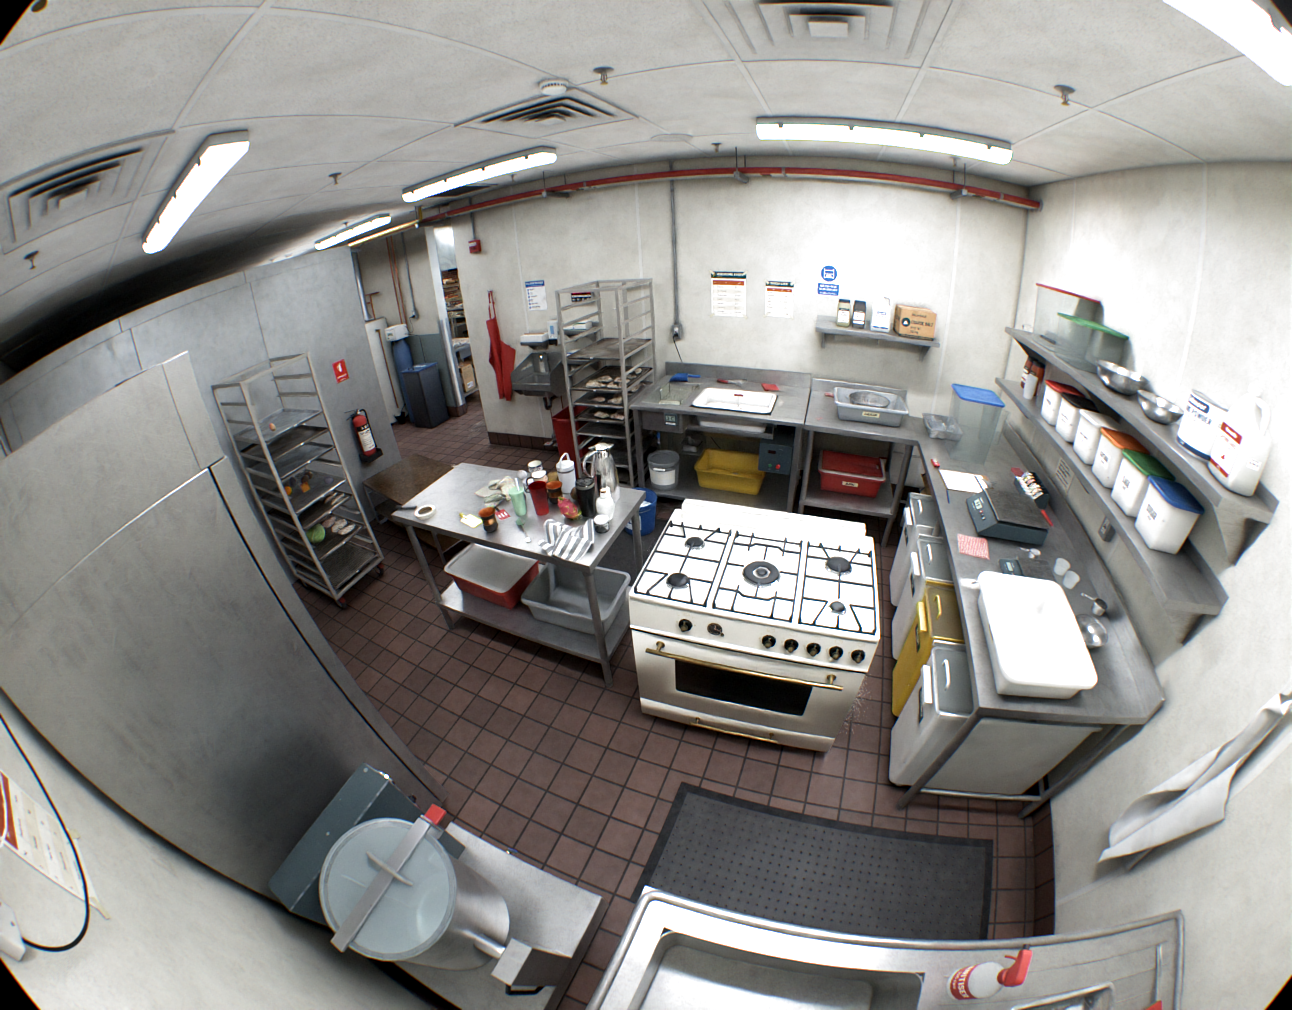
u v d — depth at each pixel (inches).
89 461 17.25
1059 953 16.46
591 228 134.56
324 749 41.76
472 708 86.30
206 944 12.66
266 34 14.80
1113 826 30.83
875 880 51.83
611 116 66.50
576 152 95.03
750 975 29.86
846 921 47.01
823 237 112.38
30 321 31.08
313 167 54.96
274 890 24.92
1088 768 43.57
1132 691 37.31
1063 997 11.23
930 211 96.38
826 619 58.43
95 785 15.63
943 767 56.81
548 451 189.60
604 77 44.40
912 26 23.97
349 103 35.67
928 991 18.82
